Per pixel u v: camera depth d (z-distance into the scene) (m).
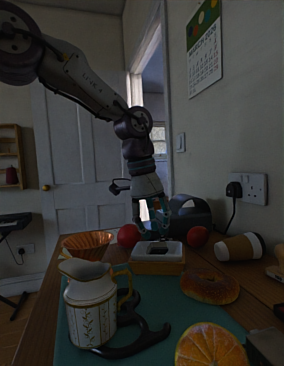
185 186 1.015
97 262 0.319
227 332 0.224
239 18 0.605
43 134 1.761
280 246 0.408
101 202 1.920
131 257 0.479
